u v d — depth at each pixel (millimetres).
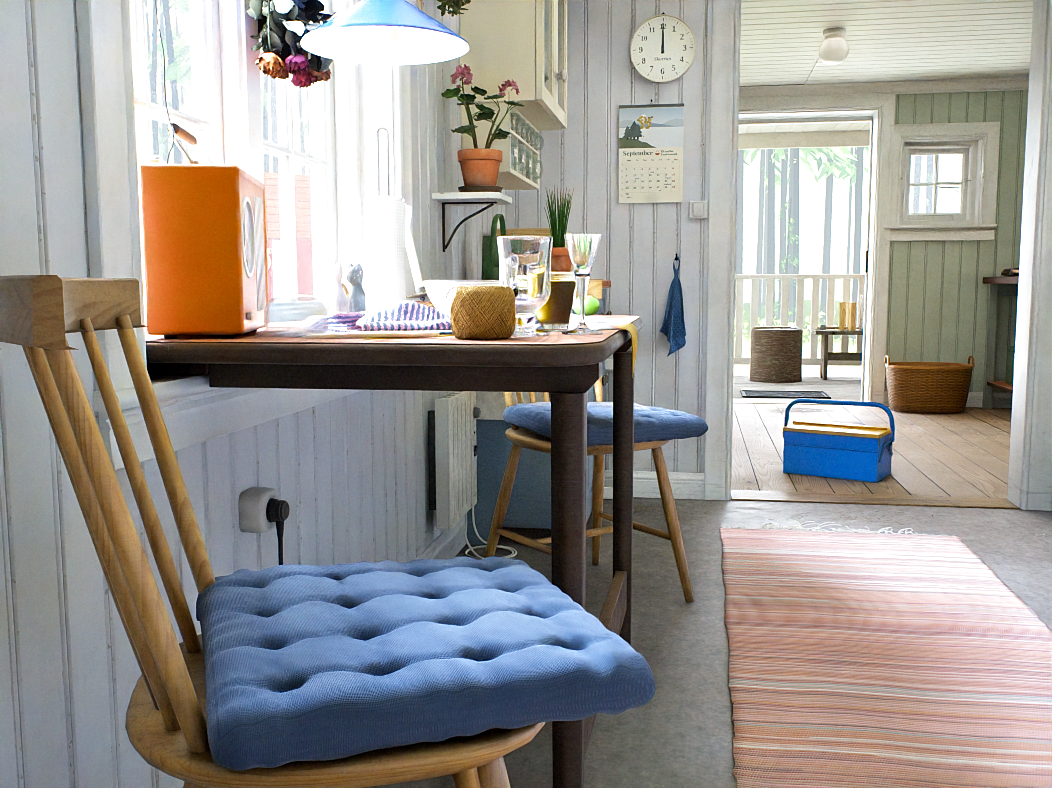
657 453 2596
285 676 856
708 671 2153
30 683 1116
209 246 1357
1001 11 4821
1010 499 3791
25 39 1090
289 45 1810
